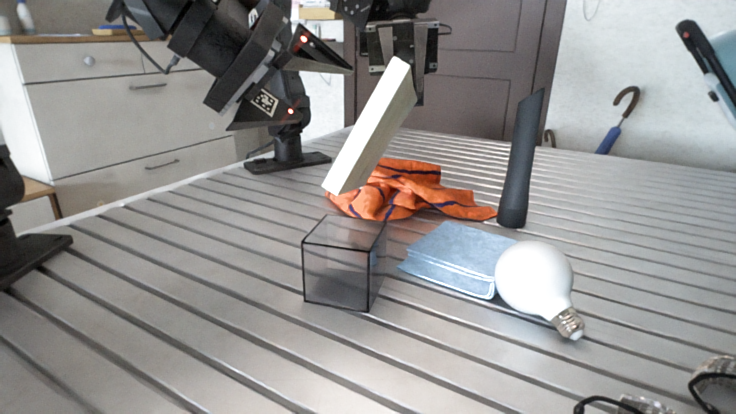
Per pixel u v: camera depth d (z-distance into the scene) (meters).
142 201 0.752
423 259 0.563
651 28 1.626
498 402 0.357
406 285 0.517
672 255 0.595
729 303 0.491
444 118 2.170
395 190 0.738
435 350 0.413
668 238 0.645
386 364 0.395
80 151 1.647
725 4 1.497
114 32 1.685
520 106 0.619
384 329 0.441
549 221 0.697
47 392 0.358
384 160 0.830
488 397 0.362
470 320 0.456
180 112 1.984
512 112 1.991
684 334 0.439
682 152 1.706
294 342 0.421
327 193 0.756
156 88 1.858
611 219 0.708
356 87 2.374
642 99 1.716
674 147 1.714
